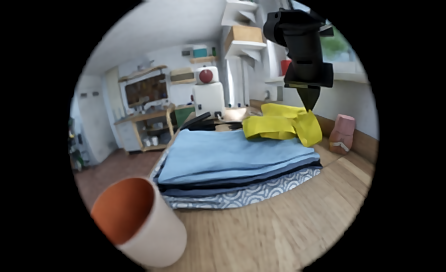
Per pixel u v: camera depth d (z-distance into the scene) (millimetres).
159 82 2055
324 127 286
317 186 129
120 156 2005
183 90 2272
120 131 1809
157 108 1695
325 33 97
